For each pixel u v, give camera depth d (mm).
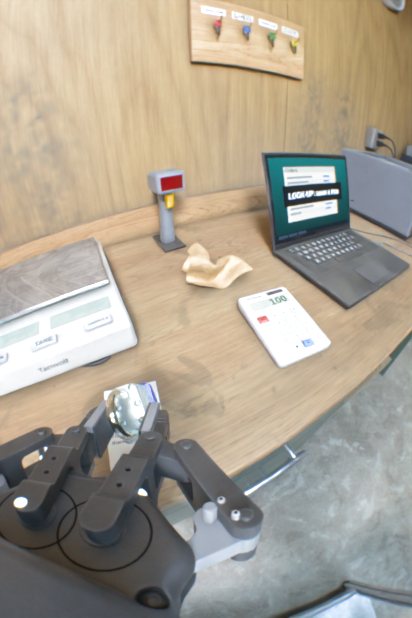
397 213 645
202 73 474
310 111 671
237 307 441
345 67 589
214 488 78
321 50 519
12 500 50
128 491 69
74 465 87
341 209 626
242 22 388
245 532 58
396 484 790
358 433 1040
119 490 69
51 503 59
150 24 338
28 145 404
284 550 674
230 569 632
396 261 531
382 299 445
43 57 292
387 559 517
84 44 315
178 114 526
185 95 499
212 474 86
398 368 1302
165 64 425
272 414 290
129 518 62
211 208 725
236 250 593
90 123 447
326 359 348
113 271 542
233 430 277
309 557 630
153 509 68
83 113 424
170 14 334
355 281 467
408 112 873
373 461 911
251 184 761
